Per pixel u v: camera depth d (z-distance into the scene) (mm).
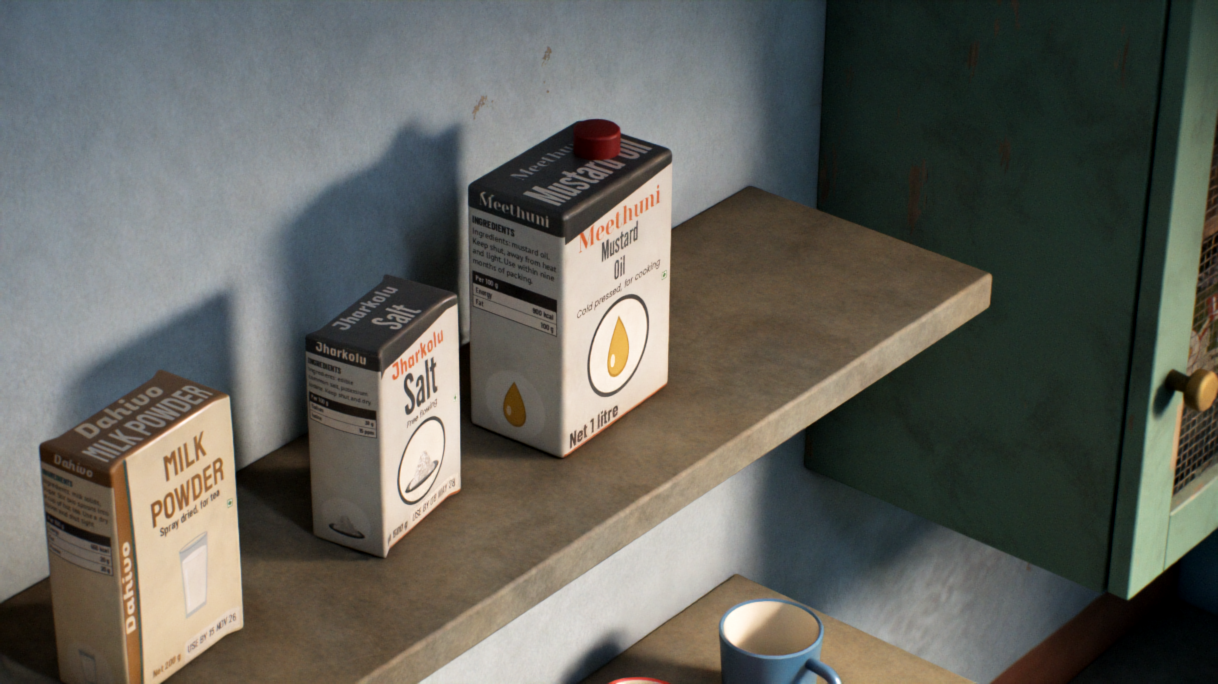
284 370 1780
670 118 2005
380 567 1688
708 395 1855
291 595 1663
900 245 2029
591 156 1769
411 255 1838
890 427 2219
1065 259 2057
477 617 1659
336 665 1607
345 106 1746
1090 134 2005
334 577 1679
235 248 1712
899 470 2230
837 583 2394
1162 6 1932
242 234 1712
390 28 1755
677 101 2005
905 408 2203
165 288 1677
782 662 2056
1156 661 2827
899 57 2084
